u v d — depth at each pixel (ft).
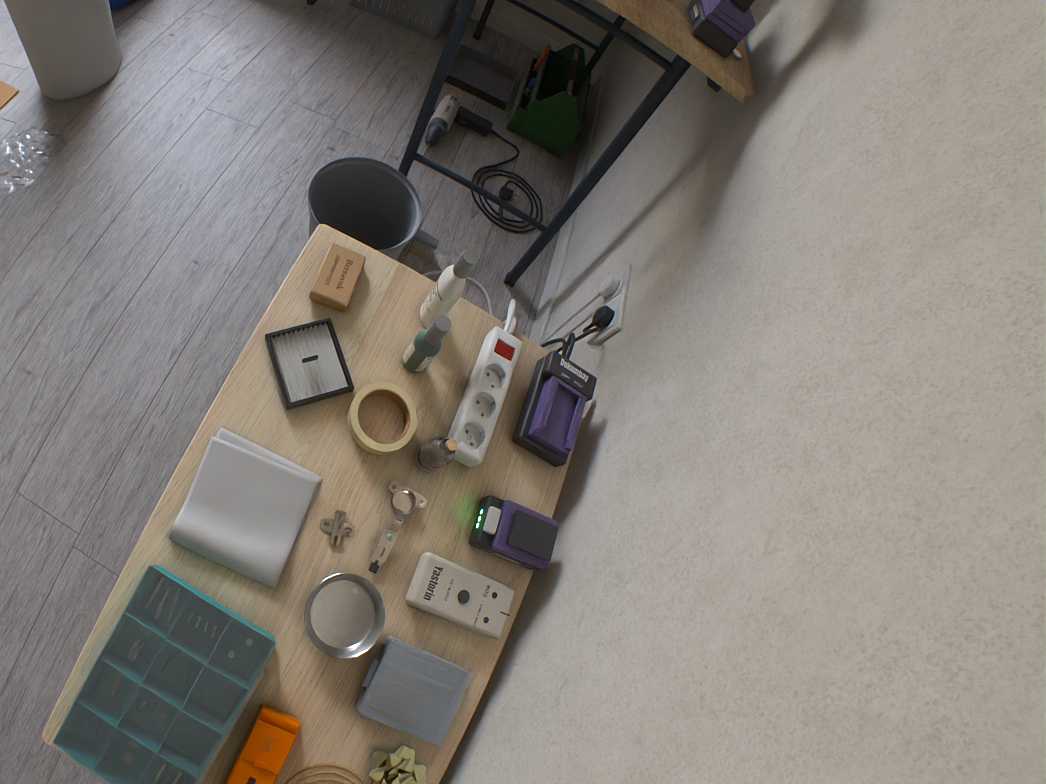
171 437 3.644
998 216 0.511
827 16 1.150
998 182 0.510
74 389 3.674
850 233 0.979
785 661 0.824
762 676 0.870
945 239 0.645
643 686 1.275
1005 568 0.406
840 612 0.728
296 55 4.680
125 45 4.601
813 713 0.687
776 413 1.166
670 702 1.133
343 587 2.109
